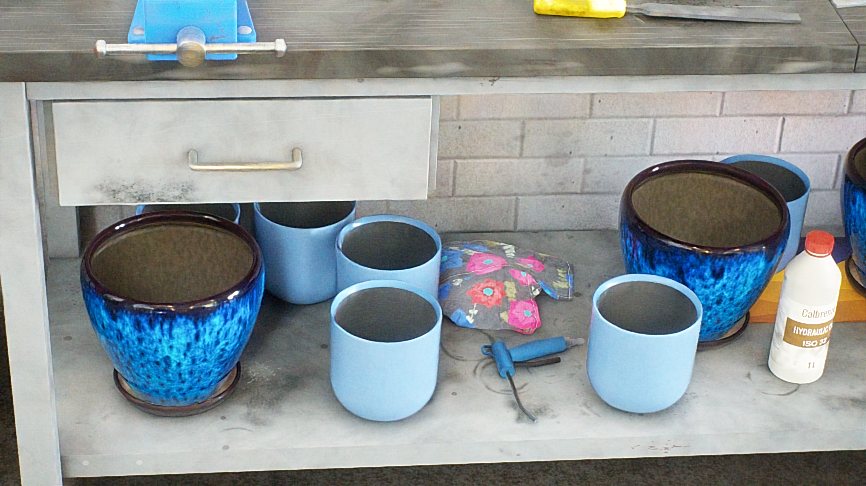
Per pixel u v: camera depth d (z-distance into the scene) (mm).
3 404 2934
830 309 2675
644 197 2839
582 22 2204
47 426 2425
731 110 3073
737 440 2643
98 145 2207
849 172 2844
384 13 2201
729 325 2776
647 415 2661
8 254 2272
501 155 3072
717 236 2885
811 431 2649
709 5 2261
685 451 2644
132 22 2115
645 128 3074
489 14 2211
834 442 2666
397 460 2595
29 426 2422
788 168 2974
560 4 2200
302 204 2898
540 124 3047
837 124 3111
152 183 2244
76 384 2662
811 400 2709
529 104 3024
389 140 2247
